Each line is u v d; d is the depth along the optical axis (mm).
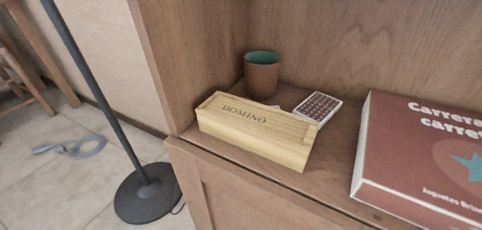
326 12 373
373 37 359
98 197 841
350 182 286
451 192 225
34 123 1194
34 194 850
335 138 353
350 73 412
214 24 355
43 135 1118
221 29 377
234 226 439
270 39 454
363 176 240
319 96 429
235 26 417
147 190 821
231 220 427
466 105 350
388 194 232
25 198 836
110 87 1056
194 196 431
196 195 421
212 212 457
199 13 314
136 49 764
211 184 353
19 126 1174
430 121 317
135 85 918
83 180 902
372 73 393
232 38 420
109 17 734
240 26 434
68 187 876
